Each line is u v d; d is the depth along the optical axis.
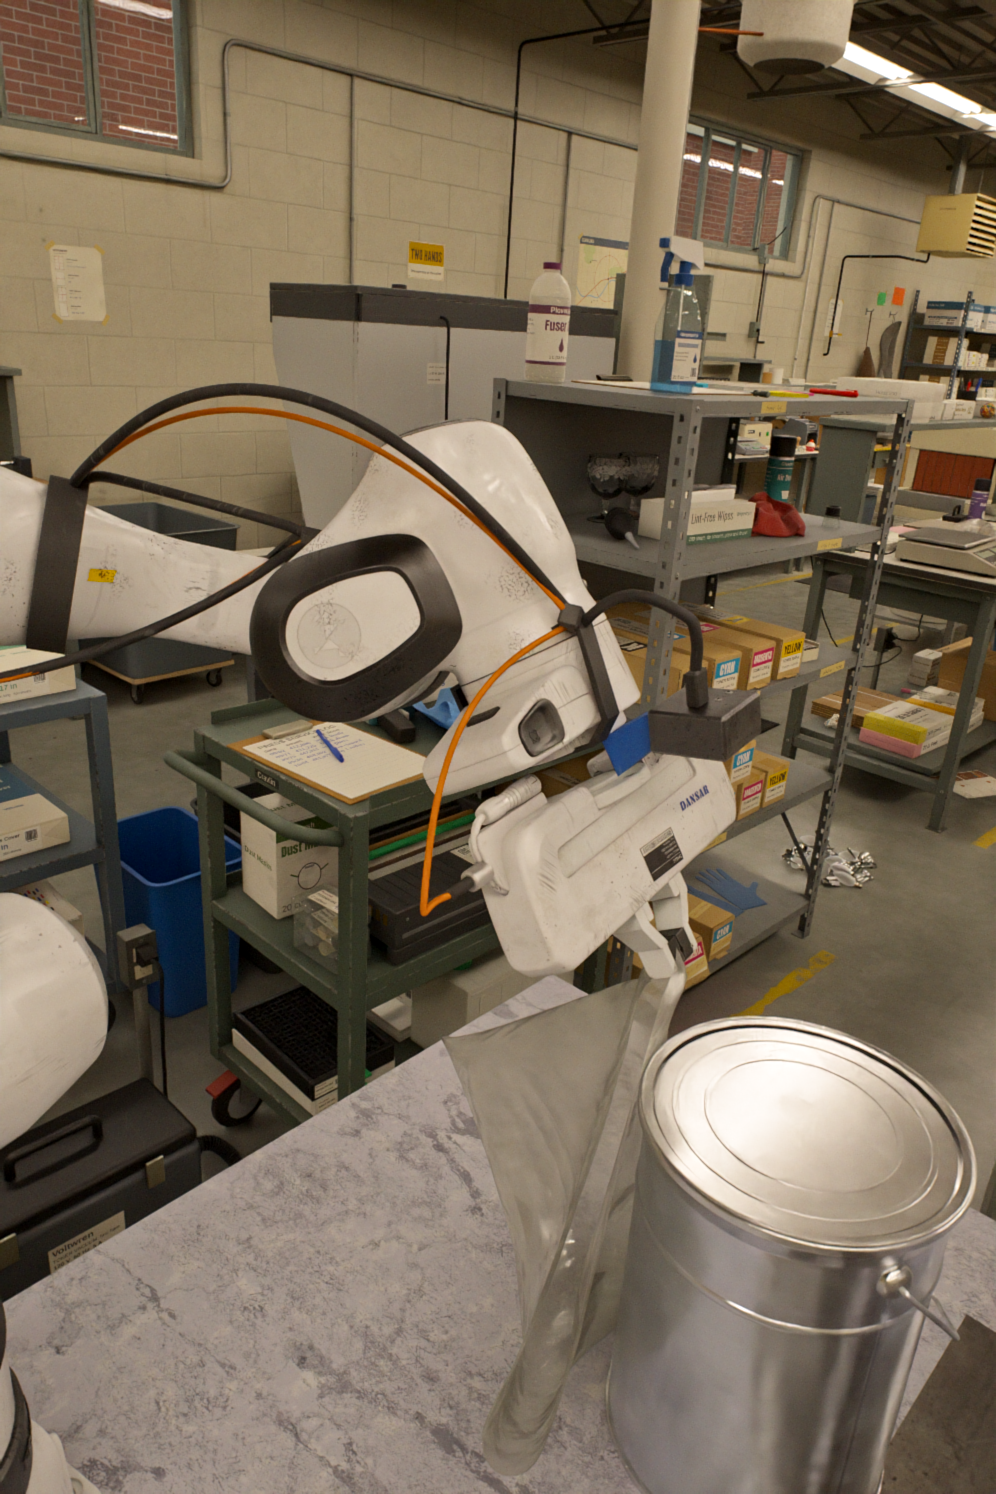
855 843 3.576
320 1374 0.679
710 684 2.222
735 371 7.779
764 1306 0.526
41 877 2.090
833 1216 0.516
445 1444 0.641
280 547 0.641
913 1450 0.655
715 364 7.578
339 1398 0.664
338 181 5.015
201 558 0.645
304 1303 0.727
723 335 2.871
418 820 2.279
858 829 3.682
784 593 7.142
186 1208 0.797
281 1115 1.973
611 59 5.999
